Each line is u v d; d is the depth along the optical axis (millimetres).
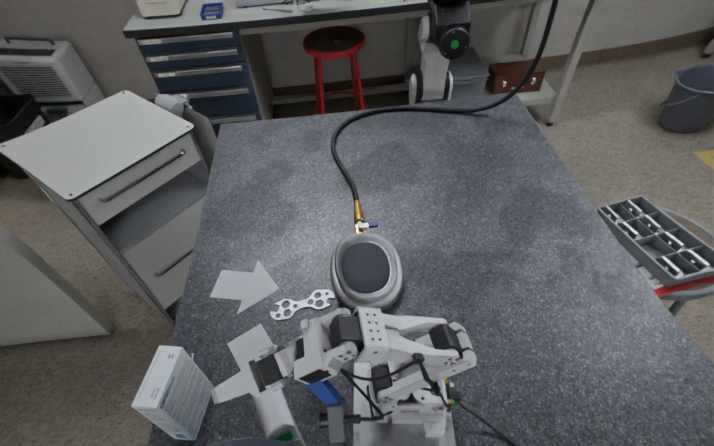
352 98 3127
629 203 1275
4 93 2845
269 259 894
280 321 790
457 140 1130
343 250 860
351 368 719
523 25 2933
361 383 685
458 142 1124
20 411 1712
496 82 2600
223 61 2200
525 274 827
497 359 715
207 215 997
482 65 2580
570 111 2818
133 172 1337
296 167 1100
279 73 3023
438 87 1959
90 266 2181
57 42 2703
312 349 439
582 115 2779
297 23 2057
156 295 1639
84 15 2665
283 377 439
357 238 879
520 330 748
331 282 842
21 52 2601
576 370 696
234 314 808
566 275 819
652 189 2288
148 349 1840
